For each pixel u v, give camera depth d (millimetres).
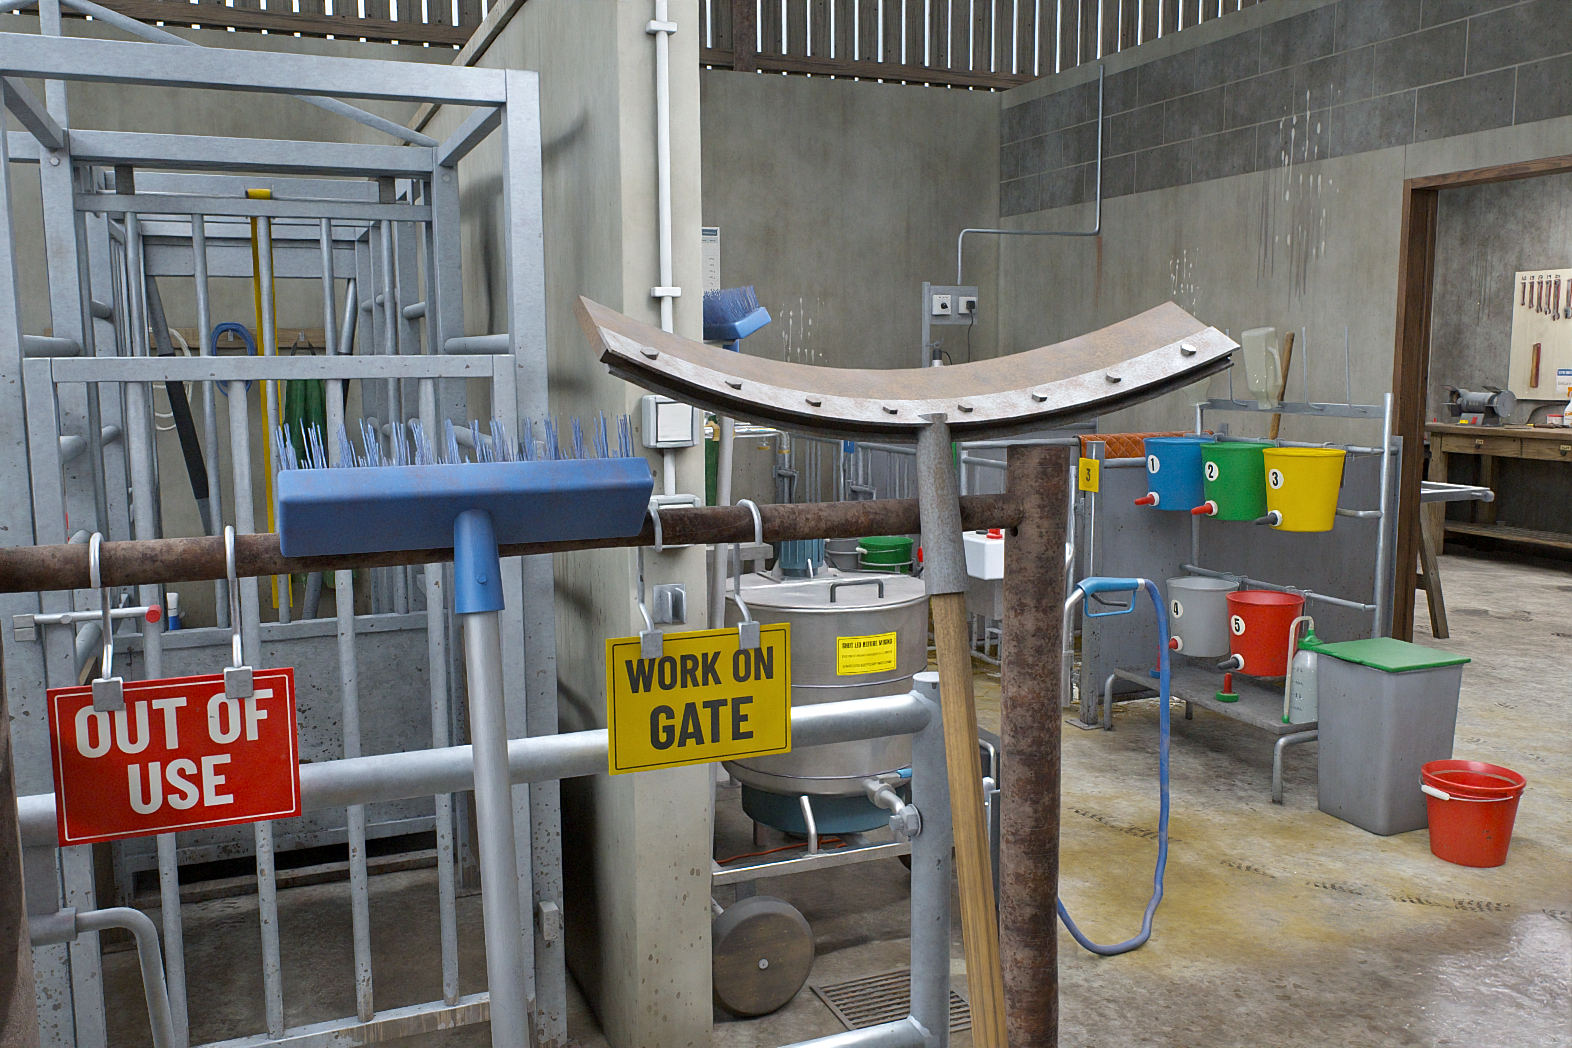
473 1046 2718
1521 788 3572
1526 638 6461
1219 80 6305
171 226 5174
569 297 2683
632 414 2346
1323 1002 2878
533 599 2491
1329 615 5413
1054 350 1319
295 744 1031
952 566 1169
